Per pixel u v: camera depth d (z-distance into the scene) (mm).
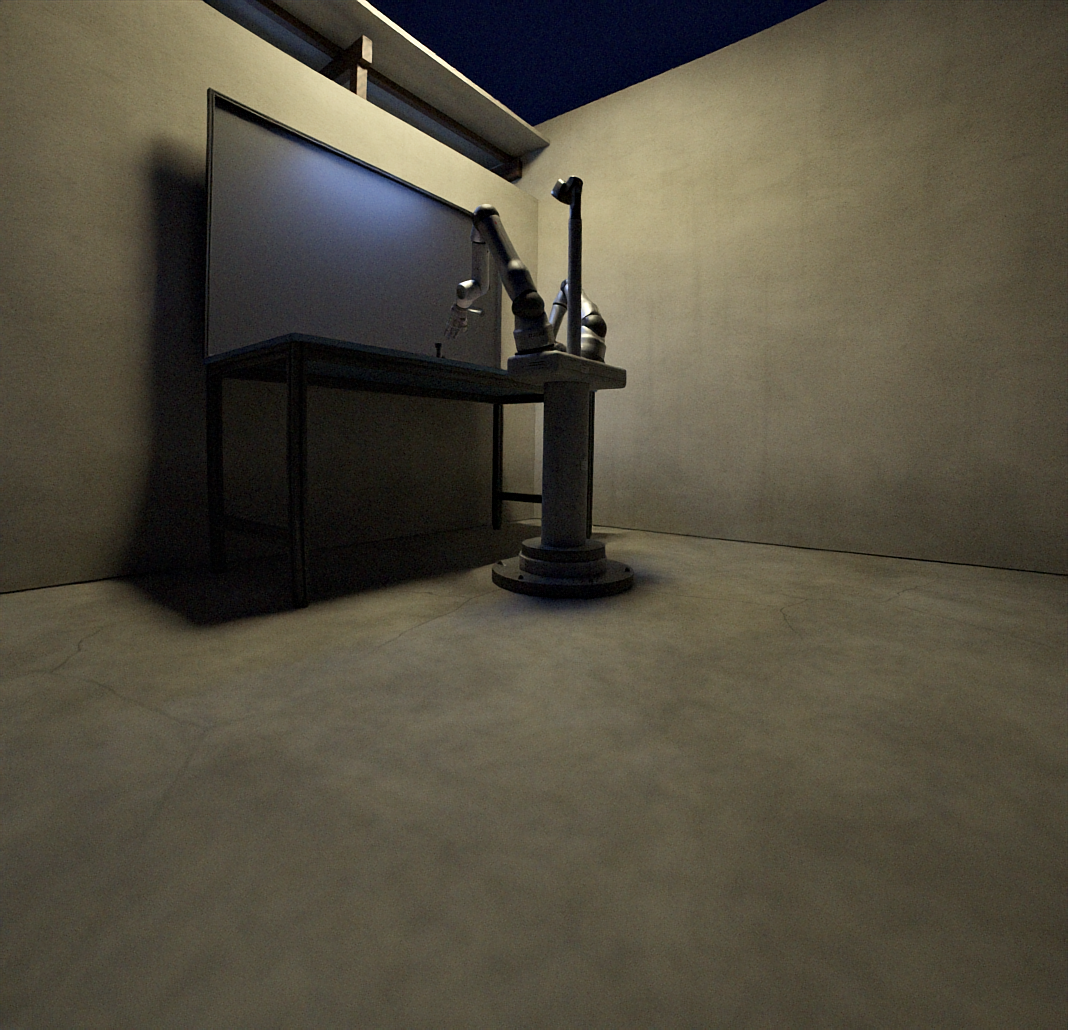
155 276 1902
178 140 1918
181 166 1935
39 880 554
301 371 1581
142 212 1847
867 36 2418
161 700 975
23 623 1354
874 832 647
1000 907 540
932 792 724
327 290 2372
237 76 2064
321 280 2343
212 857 593
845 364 2588
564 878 586
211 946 482
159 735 852
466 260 3059
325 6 2389
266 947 483
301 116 2297
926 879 572
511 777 793
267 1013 425
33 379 1639
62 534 1726
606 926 519
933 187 2297
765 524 2889
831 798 720
